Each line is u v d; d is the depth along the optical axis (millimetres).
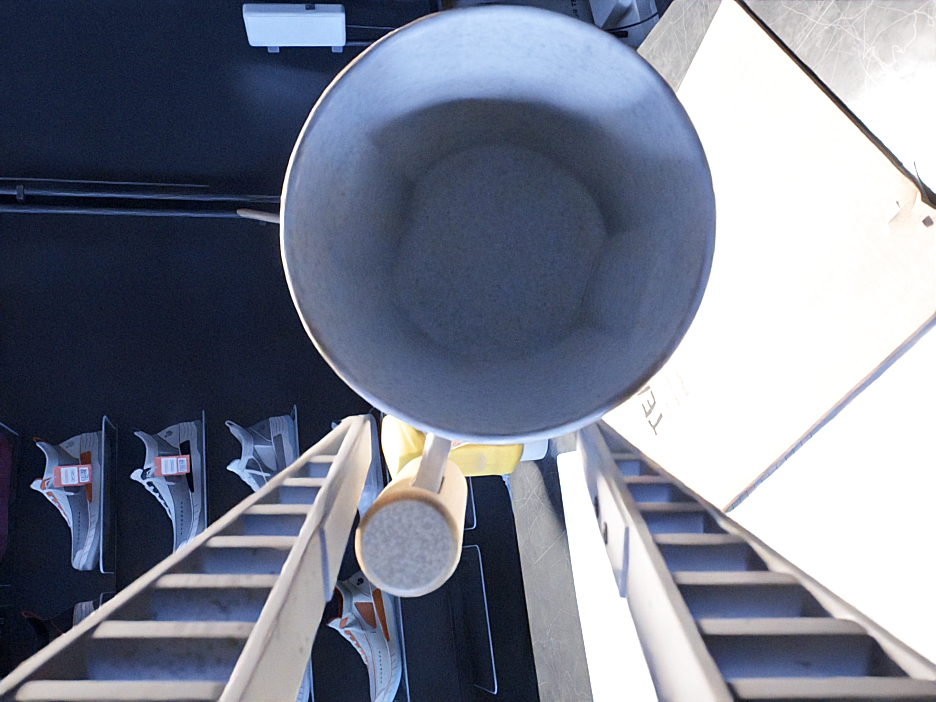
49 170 1785
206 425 1681
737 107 376
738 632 87
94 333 1699
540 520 659
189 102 1957
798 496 347
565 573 611
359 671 1647
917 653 82
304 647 104
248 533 120
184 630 89
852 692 77
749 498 381
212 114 1966
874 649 87
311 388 1816
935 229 270
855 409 313
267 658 86
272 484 130
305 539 110
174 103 1942
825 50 324
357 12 2221
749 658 88
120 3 1986
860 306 304
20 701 77
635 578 111
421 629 1717
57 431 1611
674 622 90
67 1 1939
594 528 553
